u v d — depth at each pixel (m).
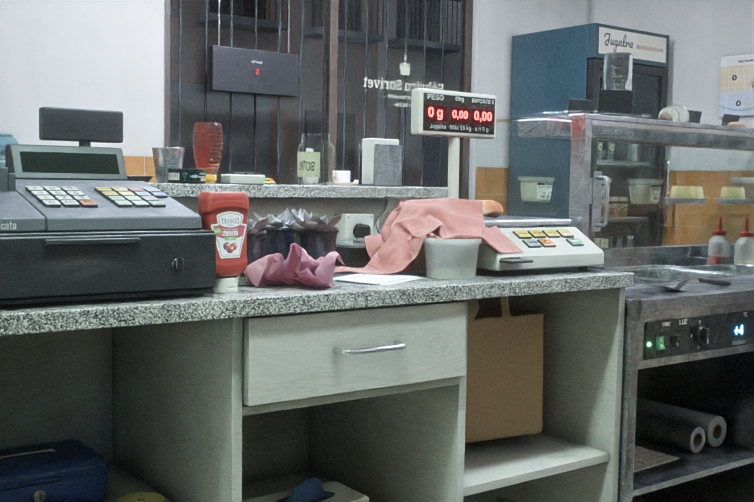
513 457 2.028
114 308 1.349
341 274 1.839
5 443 1.824
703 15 4.962
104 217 1.401
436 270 1.821
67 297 1.351
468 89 5.126
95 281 1.362
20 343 1.829
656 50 5.017
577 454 2.059
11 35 3.666
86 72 3.850
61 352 1.877
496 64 5.178
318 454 2.205
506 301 2.077
